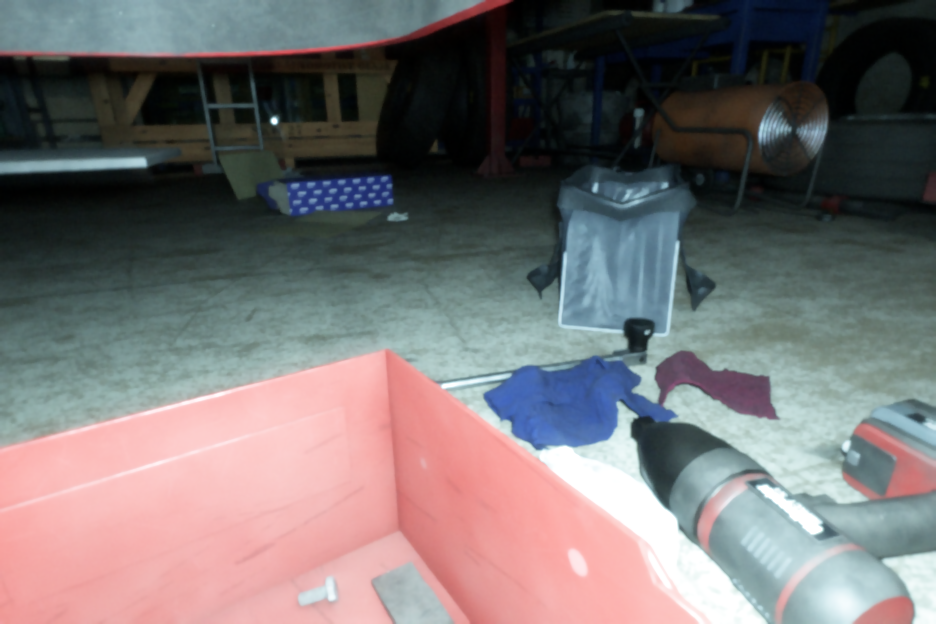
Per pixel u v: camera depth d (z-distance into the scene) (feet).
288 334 3.088
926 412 1.655
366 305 3.553
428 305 3.527
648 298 2.921
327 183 7.273
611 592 0.802
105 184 11.670
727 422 2.108
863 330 2.972
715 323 3.117
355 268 4.467
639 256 2.894
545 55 20.181
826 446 1.943
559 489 0.859
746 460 1.427
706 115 6.612
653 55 11.183
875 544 1.305
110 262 4.842
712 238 5.286
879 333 2.927
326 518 1.406
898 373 2.474
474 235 5.659
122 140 13.288
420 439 1.293
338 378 1.310
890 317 3.152
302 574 1.413
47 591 1.078
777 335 2.929
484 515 1.095
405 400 1.322
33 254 5.218
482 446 1.043
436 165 14.889
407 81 14.784
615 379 2.159
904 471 1.524
